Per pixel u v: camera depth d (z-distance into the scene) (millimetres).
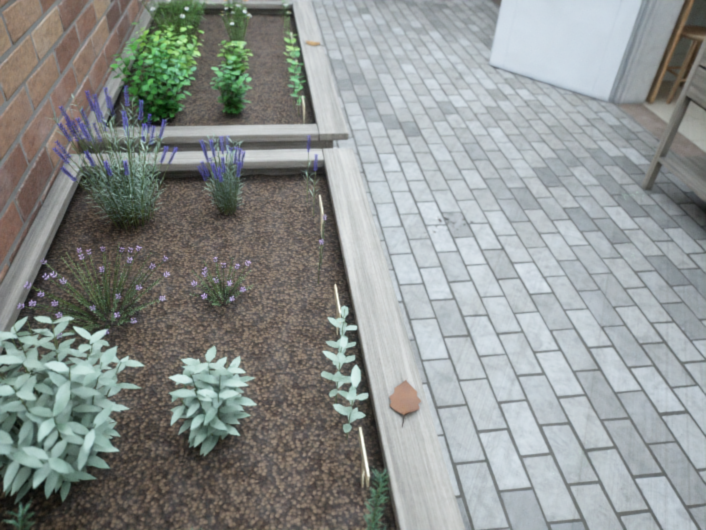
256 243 1411
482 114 3700
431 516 824
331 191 1510
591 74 3928
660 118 3778
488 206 2828
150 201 1406
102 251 1236
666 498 1643
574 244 2609
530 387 1940
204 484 907
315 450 963
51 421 731
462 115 3672
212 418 906
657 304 2308
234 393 865
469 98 3895
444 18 5393
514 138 3444
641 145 3449
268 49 2529
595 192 2985
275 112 2022
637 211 2858
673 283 2419
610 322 2210
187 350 1129
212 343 1144
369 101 3777
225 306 1227
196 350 1129
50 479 776
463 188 2954
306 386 1069
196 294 1253
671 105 3964
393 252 2496
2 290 1153
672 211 2872
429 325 2150
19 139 1311
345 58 4404
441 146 3312
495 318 2198
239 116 1979
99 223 1446
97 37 1956
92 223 1444
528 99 3931
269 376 1083
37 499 876
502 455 1728
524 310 2241
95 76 1912
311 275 1326
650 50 3722
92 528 844
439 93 3943
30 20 1401
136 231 1426
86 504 872
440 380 1945
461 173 3079
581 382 1969
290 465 942
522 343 2102
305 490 906
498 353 2057
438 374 1965
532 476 1677
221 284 1284
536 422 1830
